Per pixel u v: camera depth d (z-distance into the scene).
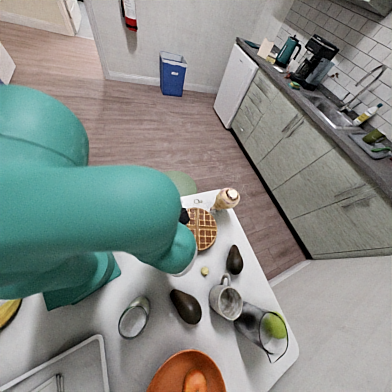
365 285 0.742
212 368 0.365
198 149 1.882
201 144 1.949
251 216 1.590
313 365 0.454
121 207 0.088
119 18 1.638
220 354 0.407
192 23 1.869
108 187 0.089
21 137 0.093
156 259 0.197
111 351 0.353
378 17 1.140
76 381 0.316
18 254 0.073
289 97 1.339
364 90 1.220
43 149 0.100
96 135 1.534
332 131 1.080
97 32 1.665
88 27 2.673
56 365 0.318
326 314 0.646
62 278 0.238
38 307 0.354
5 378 0.295
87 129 1.540
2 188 0.073
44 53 1.953
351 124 1.299
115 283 0.418
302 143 1.309
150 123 1.866
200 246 0.504
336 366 0.427
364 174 0.984
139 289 0.427
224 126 2.330
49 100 0.122
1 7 1.961
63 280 0.245
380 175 0.922
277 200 1.665
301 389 0.403
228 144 2.121
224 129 2.287
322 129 1.154
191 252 0.212
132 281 0.431
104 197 0.086
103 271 0.365
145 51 1.953
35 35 2.094
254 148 1.840
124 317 0.304
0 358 0.305
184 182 1.009
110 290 0.407
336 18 1.351
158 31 1.829
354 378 0.383
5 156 0.084
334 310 0.652
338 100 1.435
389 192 0.884
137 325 0.304
